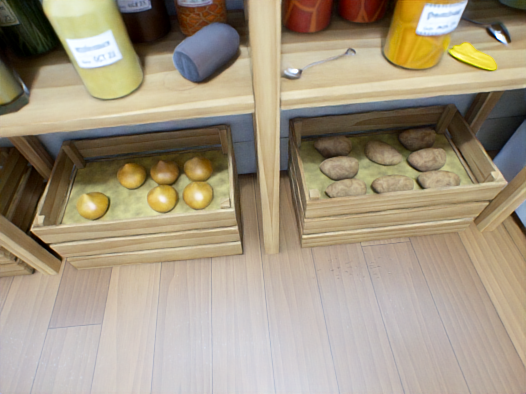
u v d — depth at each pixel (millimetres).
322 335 786
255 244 935
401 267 876
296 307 827
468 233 925
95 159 944
